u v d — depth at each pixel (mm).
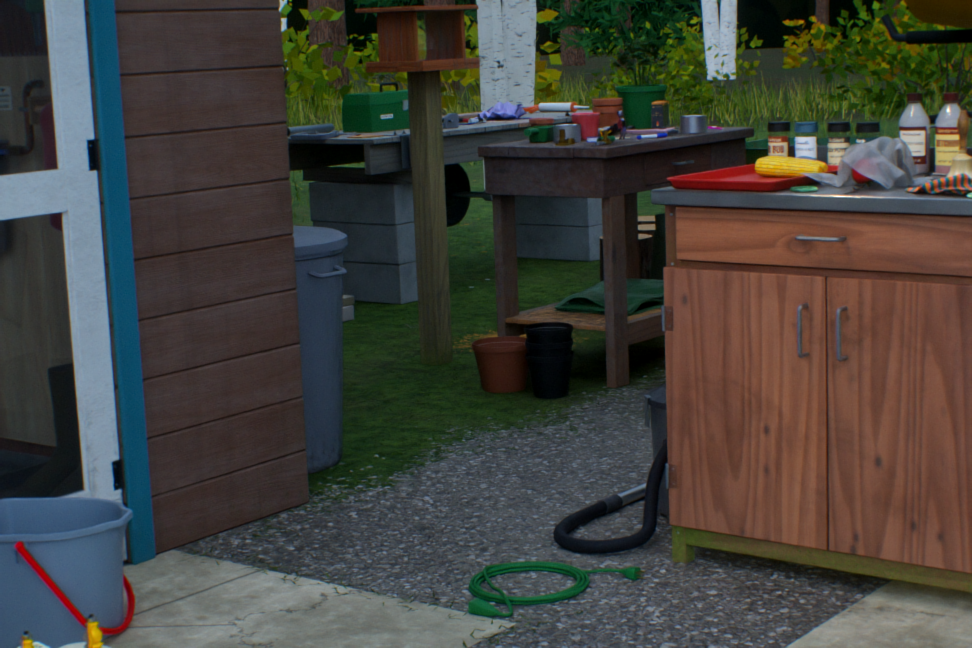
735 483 4049
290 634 3807
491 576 4142
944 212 3618
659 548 4325
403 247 8311
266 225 4656
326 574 4211
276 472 4754
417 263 6771
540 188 6246
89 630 2580
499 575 4155
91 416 4236
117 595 3848
